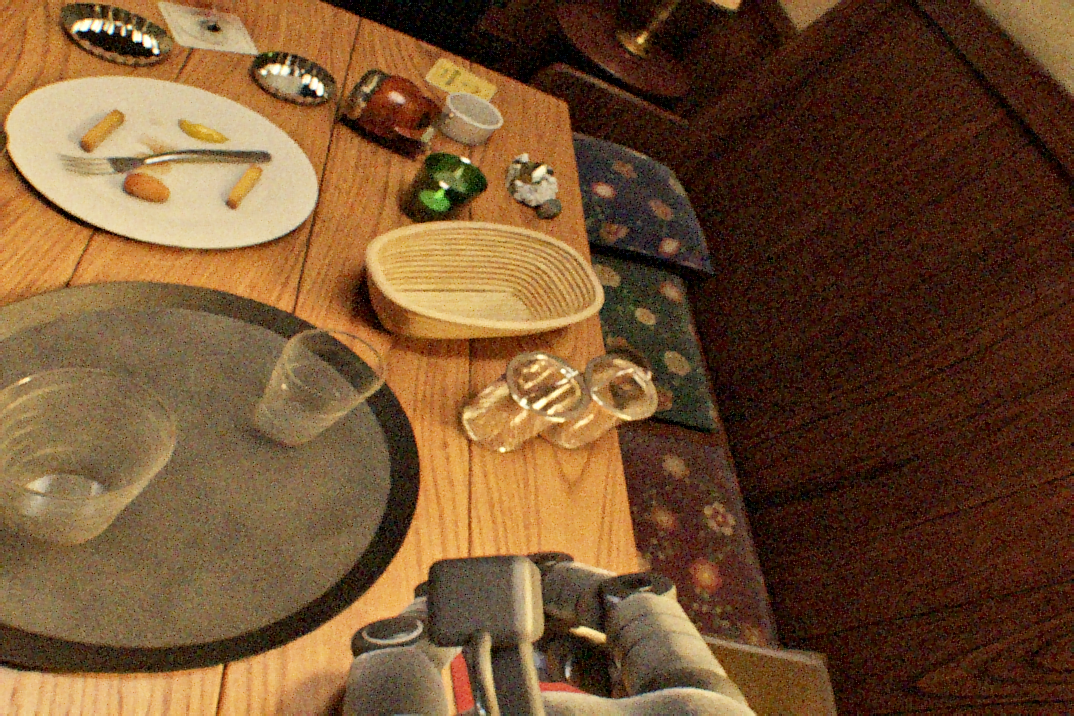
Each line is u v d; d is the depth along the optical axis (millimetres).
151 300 589
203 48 826
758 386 1349
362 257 756
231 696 457
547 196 951
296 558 530
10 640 406
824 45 1445
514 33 2052
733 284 1501
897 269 1175
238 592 495
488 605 123
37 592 433
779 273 1399
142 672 422
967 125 1142
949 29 1216
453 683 536
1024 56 1079
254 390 595
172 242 626
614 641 212
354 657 229
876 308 1186
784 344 1329
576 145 1460
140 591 463
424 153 921
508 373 625
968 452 981
